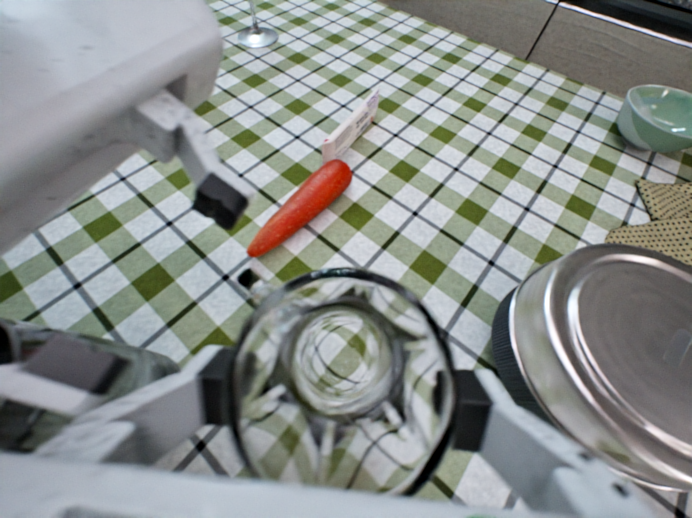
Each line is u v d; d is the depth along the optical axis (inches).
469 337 9.94
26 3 2.85
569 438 6.61
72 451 2.03
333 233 11.91
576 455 2.25
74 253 10.97
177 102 3.82
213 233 11.68
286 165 13.79
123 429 2.23
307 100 16.49
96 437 2.15
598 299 6.93
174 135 3.83
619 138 15.86
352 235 11.90
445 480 7.91
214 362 3.20
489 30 23.60
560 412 6.55
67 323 9.64
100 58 3.11
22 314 9.73
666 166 14.85
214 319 9.91
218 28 4.33
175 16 3.87
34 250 10.97
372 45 20.03
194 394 2.95
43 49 2.81
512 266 11.45
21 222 3.15
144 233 11.55
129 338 9.48
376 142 14.89
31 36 2.79
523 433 2.52
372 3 23.55
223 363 3.19
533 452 2.44
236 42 19.49
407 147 14.79
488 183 13.72
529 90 17.94
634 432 5.54
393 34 20.97
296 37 20.17
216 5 22.22
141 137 3.90
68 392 2.44
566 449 2.30
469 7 23.45
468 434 2.94
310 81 17.48
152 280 10.54
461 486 7.86
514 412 2.71
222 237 11.60
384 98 16.89
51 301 10.00
